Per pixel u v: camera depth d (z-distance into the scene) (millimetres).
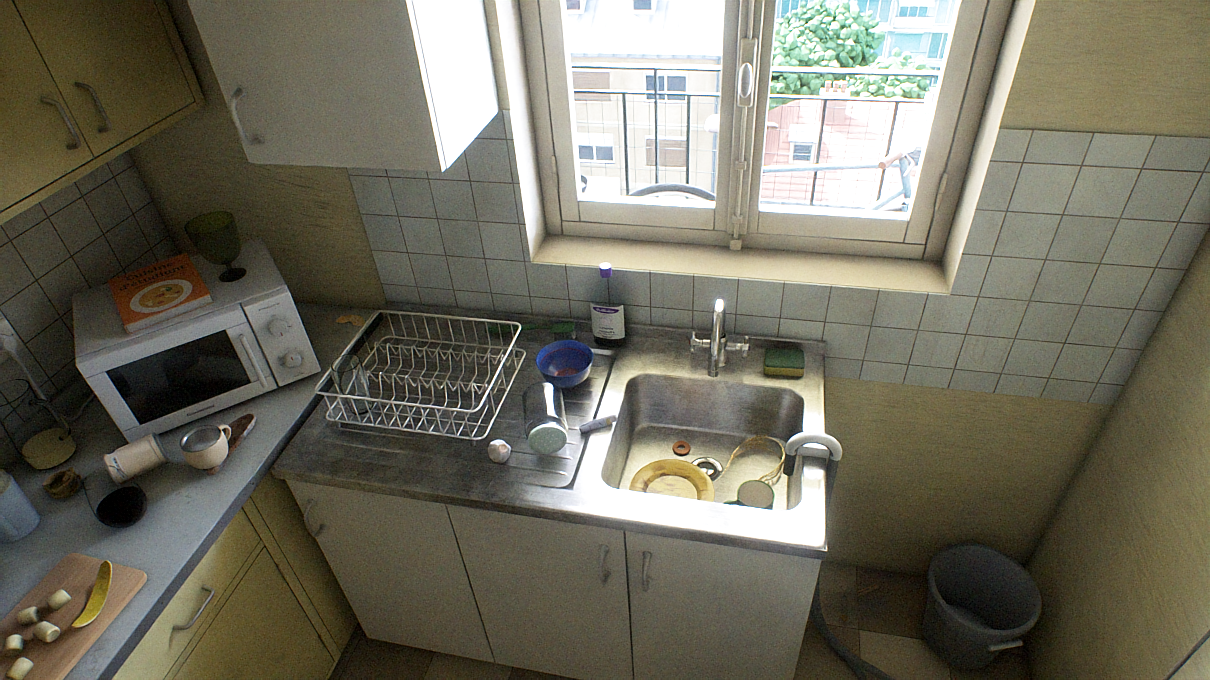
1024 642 2085
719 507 1438
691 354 1814
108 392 1545
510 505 1472
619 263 1788
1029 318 1614
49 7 1308
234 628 1603
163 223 2002
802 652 2099
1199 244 1426
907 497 2066
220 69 1294
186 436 1558
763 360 1782
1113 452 1691
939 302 1638
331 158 1366
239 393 1717
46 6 1302
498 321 1787
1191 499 1373
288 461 1593
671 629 1686
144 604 1323
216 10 1222
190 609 1464
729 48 1512
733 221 1732
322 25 1200
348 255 1937
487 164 1662
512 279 1862
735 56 1520
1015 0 1340
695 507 1441
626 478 1720
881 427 1920
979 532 2095
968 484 1983
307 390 1776
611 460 1621
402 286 1959
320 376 1816
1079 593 1785
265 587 1698
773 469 1719
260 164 1807
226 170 1842
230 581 1576
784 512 1420
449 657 2141
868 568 2306
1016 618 1992
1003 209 1469
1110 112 1315
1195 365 1404
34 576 1381
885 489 2065
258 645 1692
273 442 1640
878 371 1798
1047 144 1370
